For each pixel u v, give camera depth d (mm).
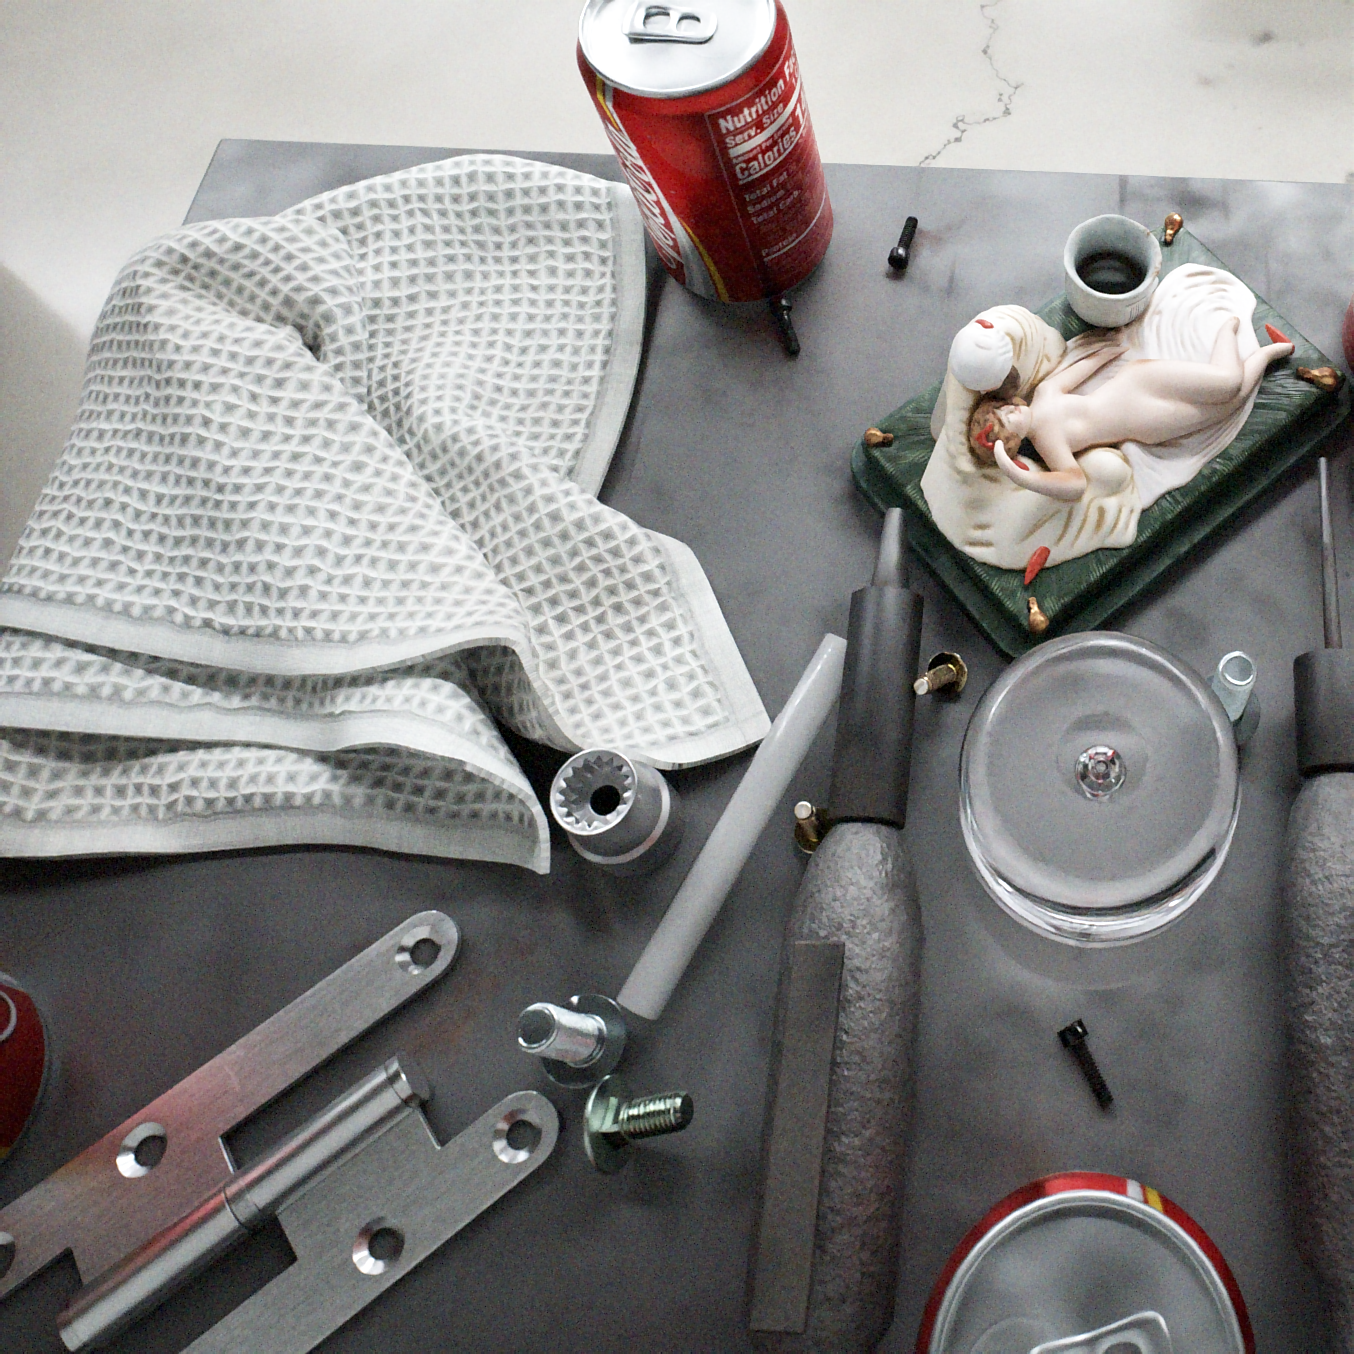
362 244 504
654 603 447
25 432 1478
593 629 445
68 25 1772
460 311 503
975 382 422
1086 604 445
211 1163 367
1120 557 440
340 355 467
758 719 432
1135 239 472
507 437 462
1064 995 397
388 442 457
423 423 467
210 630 429
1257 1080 387
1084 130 1719
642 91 412
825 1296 328
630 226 513
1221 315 483
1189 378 448
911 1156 376
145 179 1651
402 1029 389
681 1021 391
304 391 451
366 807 411
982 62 1772
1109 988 398
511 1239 364
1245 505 467
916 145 1701
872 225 533
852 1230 337
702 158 434
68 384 1509
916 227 533
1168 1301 265
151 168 1659
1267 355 469
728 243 474
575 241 512
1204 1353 261
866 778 395
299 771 415
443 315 502
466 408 472
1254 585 461
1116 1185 277
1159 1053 390
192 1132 371
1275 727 437
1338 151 1710
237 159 542
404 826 410
